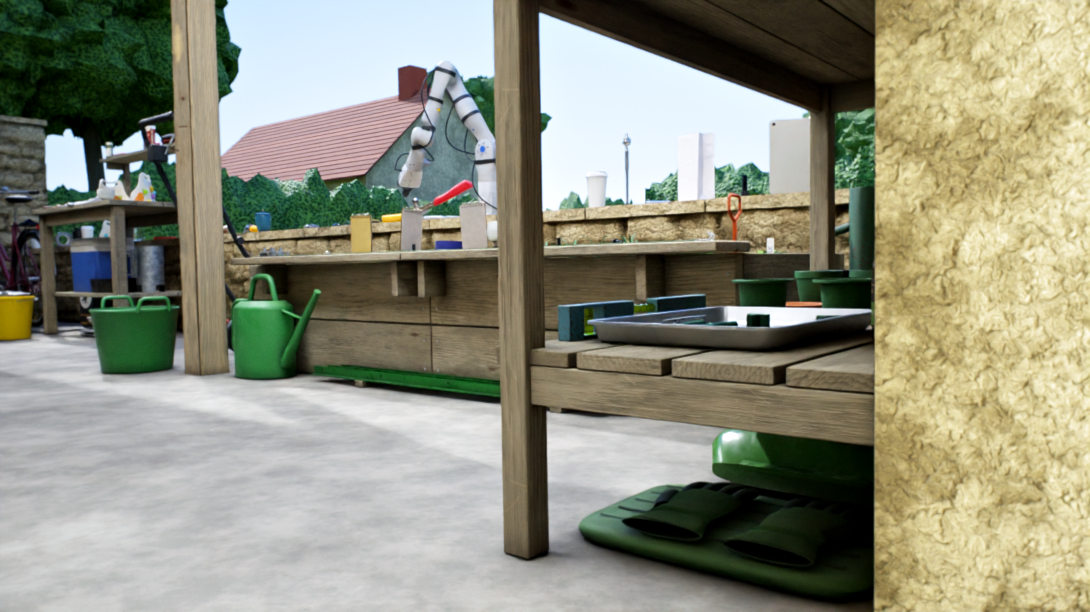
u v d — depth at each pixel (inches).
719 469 53.05
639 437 69.15
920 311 21.29
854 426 30.28
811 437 31.35
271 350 109.41
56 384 109.14
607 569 39.30
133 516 49.29
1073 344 19.17
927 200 21.05
